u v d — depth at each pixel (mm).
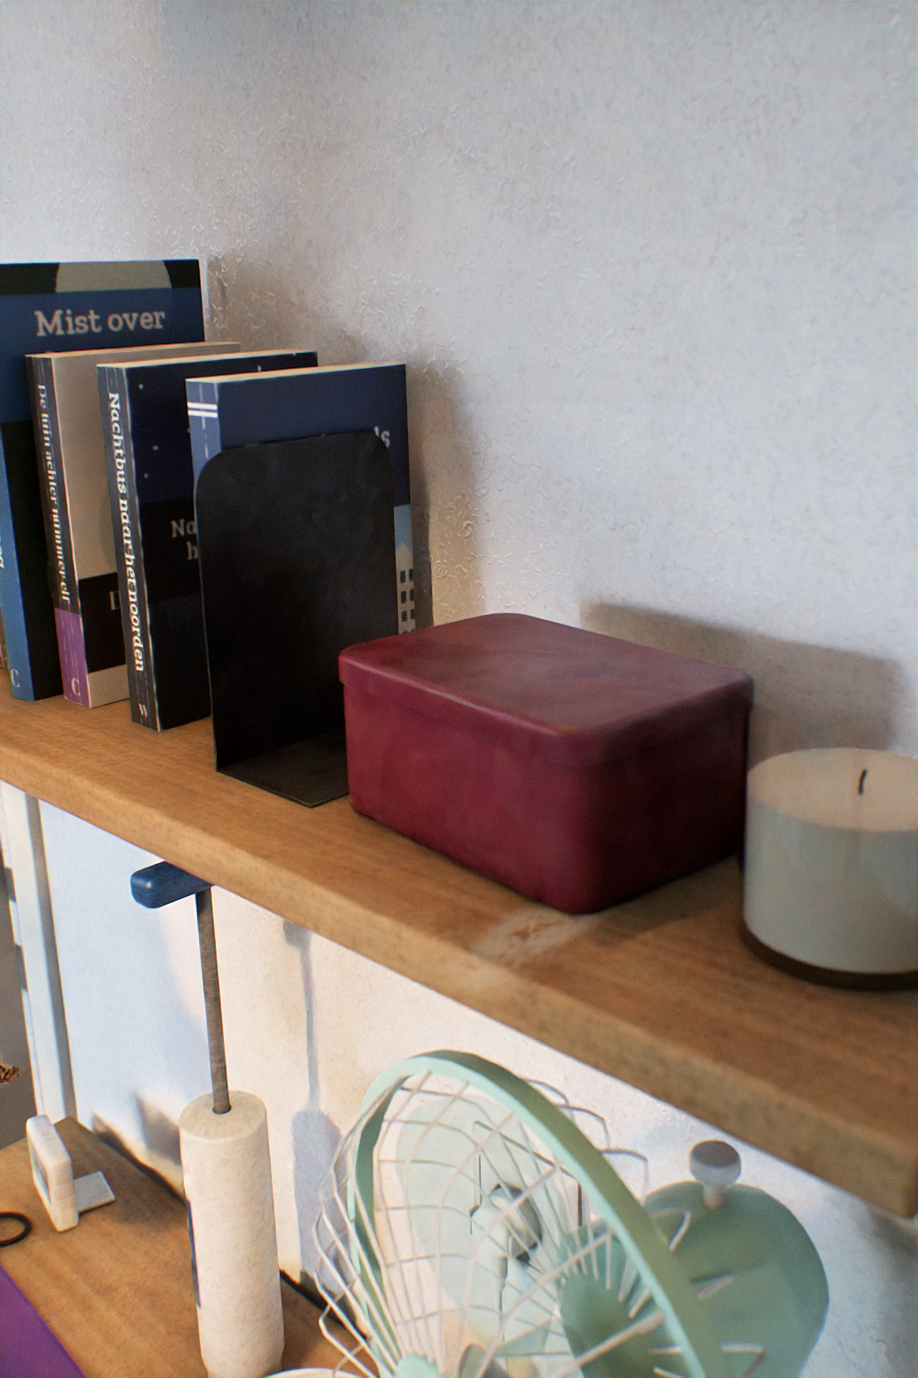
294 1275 1011
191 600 707
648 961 465
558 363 641
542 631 600
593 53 589
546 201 625
